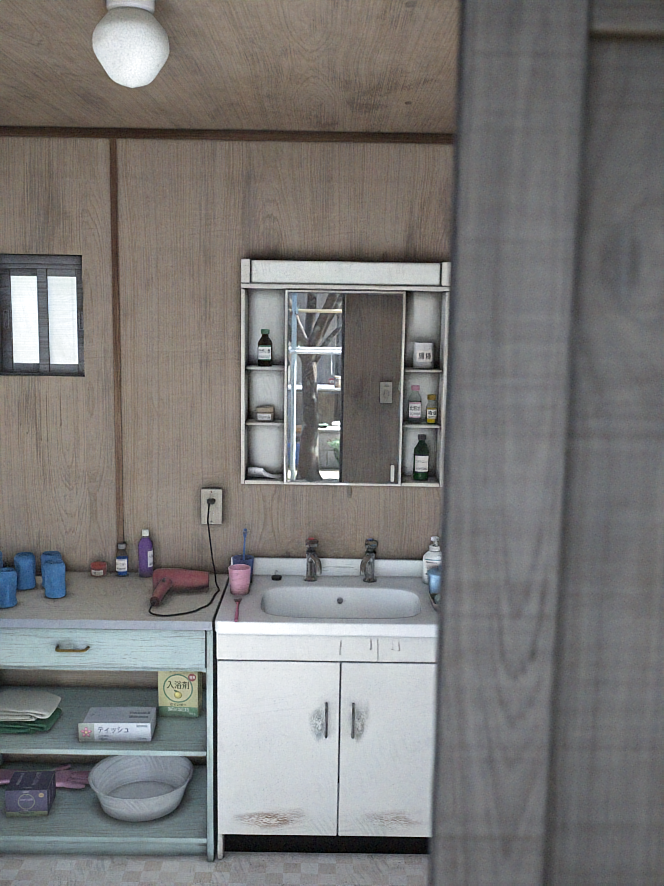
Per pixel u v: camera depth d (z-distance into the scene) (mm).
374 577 3174
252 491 3193
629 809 521
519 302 468
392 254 3074
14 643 2767
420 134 3011
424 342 3084
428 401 3139
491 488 482
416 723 2814
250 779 2840
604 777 518
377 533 3216
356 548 3224
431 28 1869
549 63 451
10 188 3040
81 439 3165
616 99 463
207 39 1974
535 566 489
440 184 3041
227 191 3043
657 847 524
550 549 487
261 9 1766
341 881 2796
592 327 480
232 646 2778
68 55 2122
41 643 2767
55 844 2906
